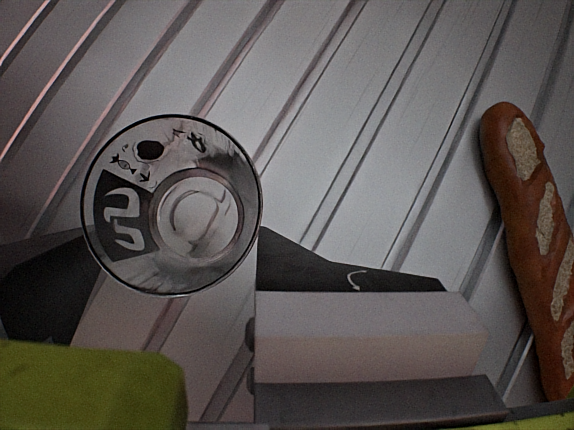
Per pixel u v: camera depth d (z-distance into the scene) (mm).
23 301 70
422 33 253
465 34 241
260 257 84
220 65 230
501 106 210
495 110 211
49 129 219
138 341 200
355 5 255
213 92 239
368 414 51
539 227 194
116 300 204
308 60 232
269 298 60
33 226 209
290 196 217
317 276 72
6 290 64
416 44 251
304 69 231
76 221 210
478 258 228
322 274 73
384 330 54
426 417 51
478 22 243
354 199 219
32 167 214
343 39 237
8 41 228
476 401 53
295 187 218
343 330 54
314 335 53
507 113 206
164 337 213
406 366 56
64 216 210
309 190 218
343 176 233
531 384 204
